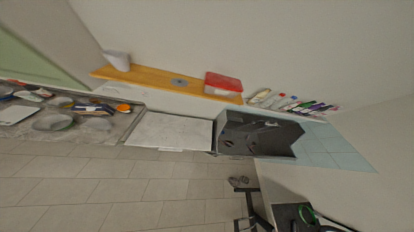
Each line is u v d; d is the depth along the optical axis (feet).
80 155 4.121
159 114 3.582
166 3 1.090
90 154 4.229
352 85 2.059
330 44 1.371
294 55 1.544
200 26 1.267
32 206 3.058
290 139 3.993
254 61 1.681
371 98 2.421
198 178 4.731
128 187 3.894
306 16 1.121
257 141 5.529
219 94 1.952
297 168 3.894
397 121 2.273
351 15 1.092
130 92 2.811
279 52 1.515
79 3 1.132
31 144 3.939
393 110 2.352
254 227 4.006
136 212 3.539
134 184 3.996
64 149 4.108
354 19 1.120
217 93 1.956
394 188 2.118
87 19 1.269
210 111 3.702
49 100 2.562
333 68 1.716
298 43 1.383
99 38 1.480
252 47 1.470
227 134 5.278
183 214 3.823
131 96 3.016
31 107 2.445
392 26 1.157
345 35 1.265
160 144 2.919
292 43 1.388
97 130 2.556
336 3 1.016
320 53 1.492
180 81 1.823
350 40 1.313
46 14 1.002
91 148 4.369
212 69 1.889
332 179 2.970
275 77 1.981
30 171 3.491
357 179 2.569
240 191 4.697
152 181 4.206
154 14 1.183
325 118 3.480
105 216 3.304
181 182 4.453
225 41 1.415
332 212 2.811
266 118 3.656
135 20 1.249
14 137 2.058
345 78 1.901
